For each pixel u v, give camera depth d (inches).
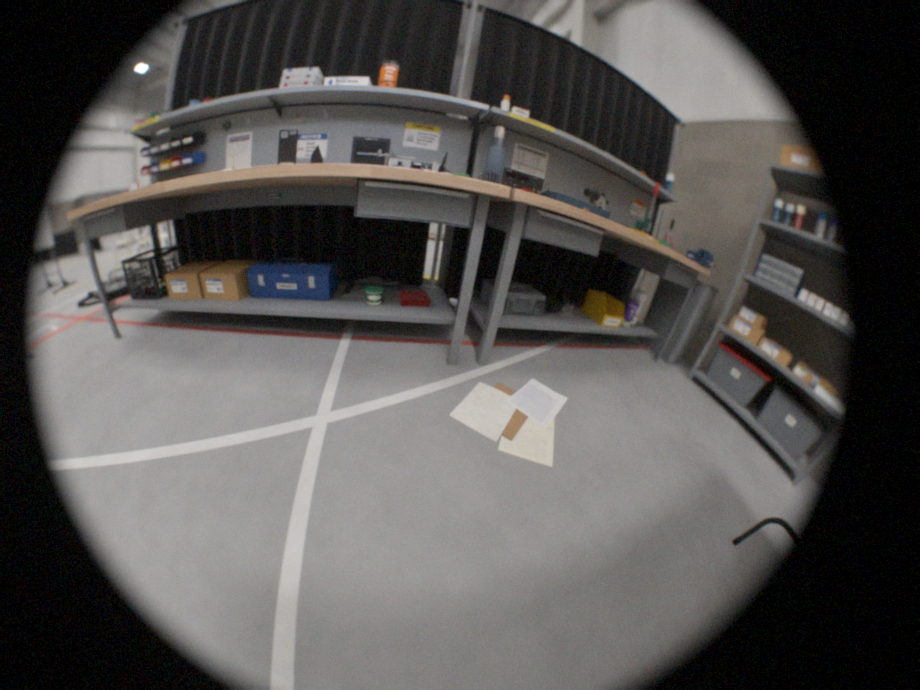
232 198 44.61
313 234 62.30
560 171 55.34
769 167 22.30
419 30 36.64
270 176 25.52
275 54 33.28
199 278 39.89
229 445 23.92
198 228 52.47
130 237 60.14
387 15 33.53
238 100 29.85
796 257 25.52
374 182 30.08
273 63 34.61
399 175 28.96
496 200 41.83
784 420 23.50
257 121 37.87
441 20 35.35
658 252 44.17
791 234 21.94
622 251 60.69
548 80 46.08
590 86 48.01
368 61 40.24
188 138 30.86
